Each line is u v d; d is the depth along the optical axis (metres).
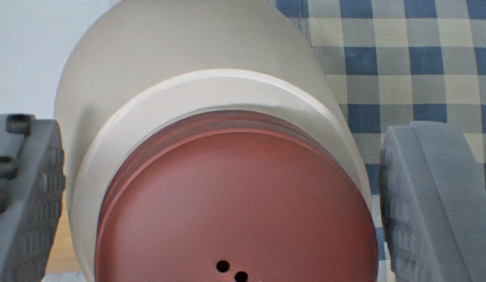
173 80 0.167
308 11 0.385
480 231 0.132
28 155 0.149
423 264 0.134
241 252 0.144
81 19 0.376
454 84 0.378
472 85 0.379
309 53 0.221
